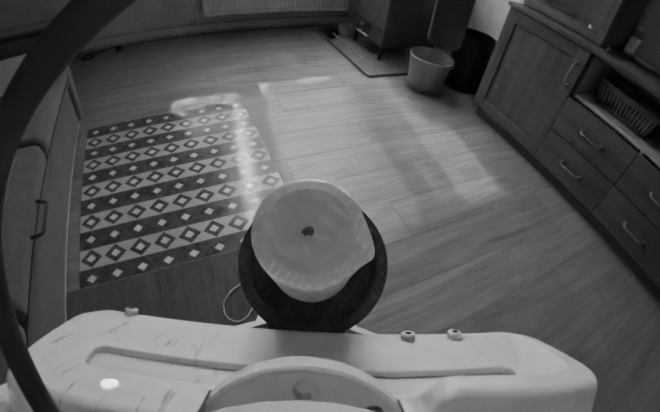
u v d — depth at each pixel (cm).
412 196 156.2
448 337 14.1
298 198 12.2
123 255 116.1
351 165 165.3
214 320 49.7
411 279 126.2
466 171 174.3
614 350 111.3
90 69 205.3
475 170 176.0
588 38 140.5
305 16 283.0
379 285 16.5
